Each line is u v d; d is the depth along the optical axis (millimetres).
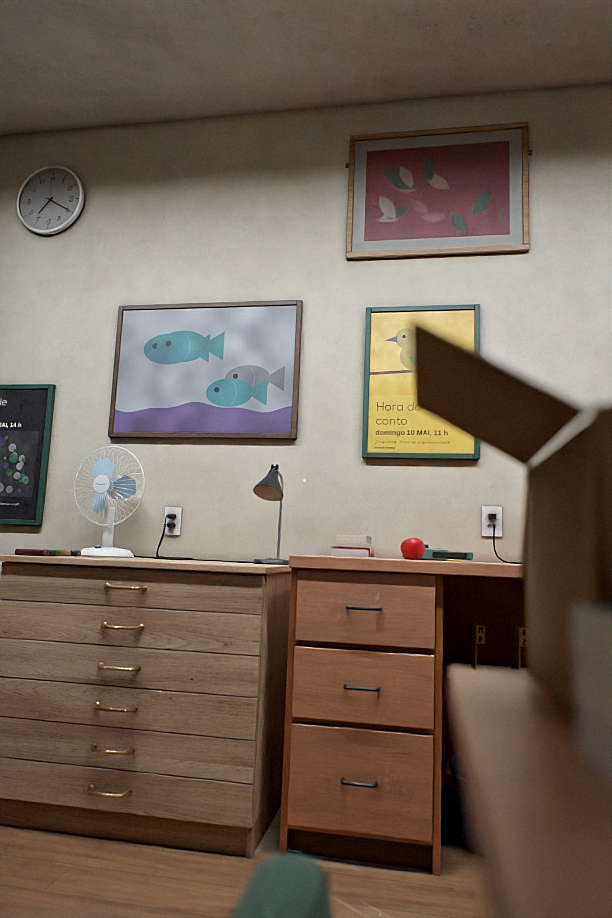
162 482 2756
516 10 2333
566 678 548
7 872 1767
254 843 1940
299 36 2491
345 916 1620
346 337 2704
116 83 2785
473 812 390
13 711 2083
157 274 2906
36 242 3046
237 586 2011
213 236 2884
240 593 2006
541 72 2623
